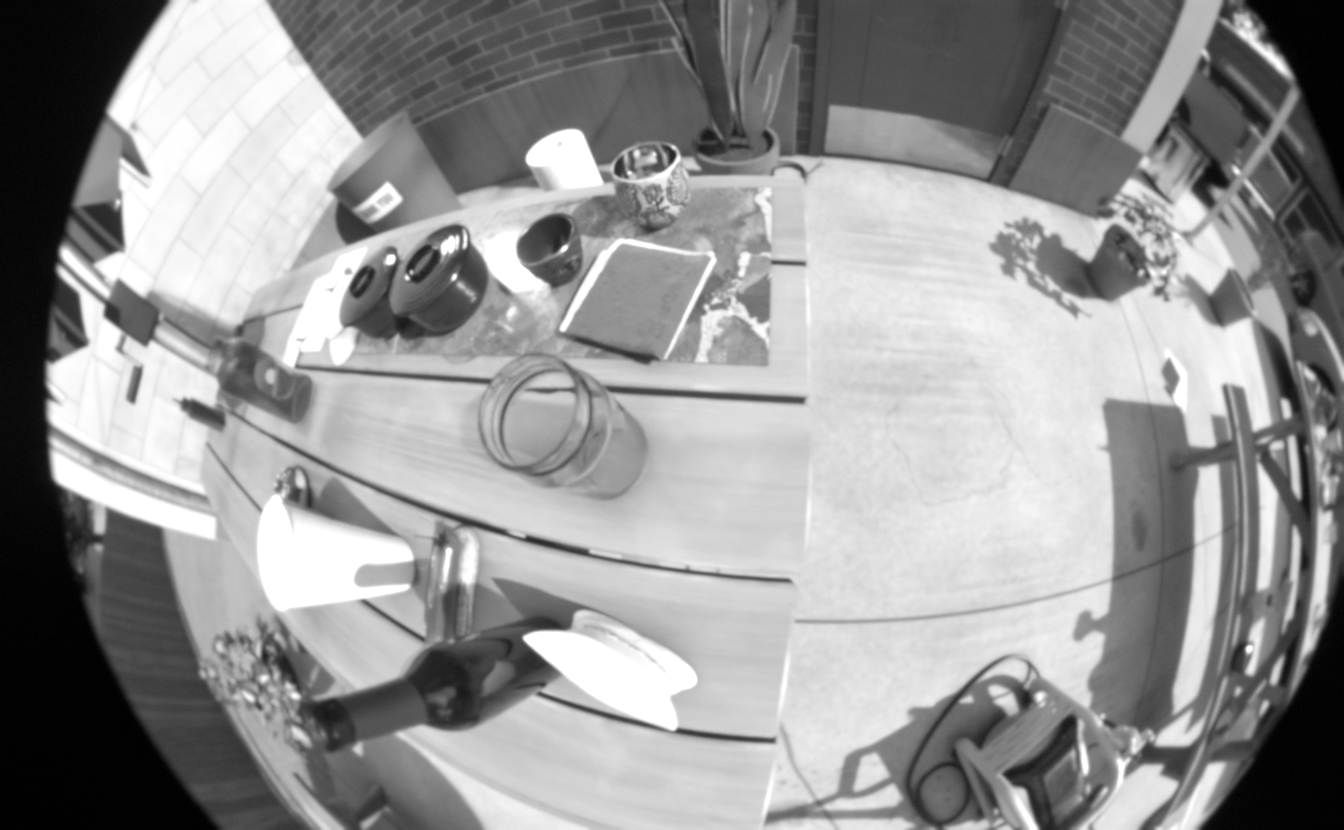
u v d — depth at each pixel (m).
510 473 0.320
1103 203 0.867
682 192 0.357
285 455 0.372
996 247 1.219
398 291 0.325
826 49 0.983
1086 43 0.501
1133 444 0.842
